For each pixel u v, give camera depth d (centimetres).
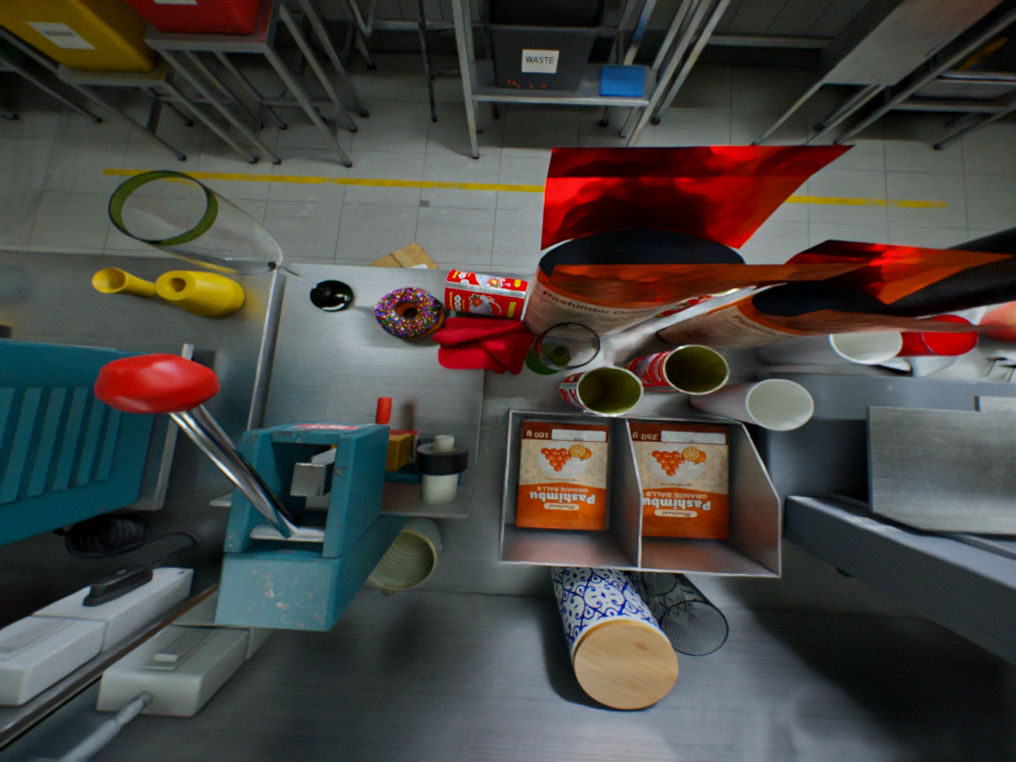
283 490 23.0
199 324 43.1
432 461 27.2
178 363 11.6
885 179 134.9
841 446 37.4
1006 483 30.3
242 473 15.5
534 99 107.7
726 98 139.3
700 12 80.7
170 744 21.9
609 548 34.6
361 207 135.2
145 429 37.5
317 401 41.9
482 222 134.1
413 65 142.2
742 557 34.1
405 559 37.6
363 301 43.3
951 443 30.7
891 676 30.1
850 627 36.4
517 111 139.4
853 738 24.4
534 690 27.0
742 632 34.8
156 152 138.7
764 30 128.1
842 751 23.4
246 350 42.7
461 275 36.1
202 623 29.0
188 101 108.0
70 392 30.8
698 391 31.7
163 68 100.2
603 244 23.6
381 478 25.3
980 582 21.6
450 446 29.5
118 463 35.2
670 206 19.2
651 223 21.0
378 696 25.8
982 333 41.2
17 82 142.8
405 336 39.1
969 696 28.4
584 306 23.9
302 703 25.0
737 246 21.3
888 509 30.1
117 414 34.4
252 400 42.0
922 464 30.5
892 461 30.6
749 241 132.3
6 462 27.1
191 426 12.9
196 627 28.5
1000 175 134.6
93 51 93.4
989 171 134.7
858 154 136.0
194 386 11.8
